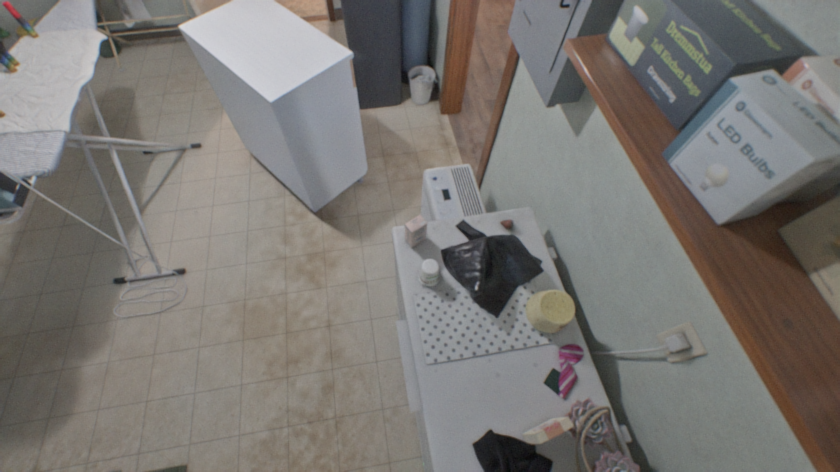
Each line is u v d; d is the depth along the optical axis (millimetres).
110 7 2868
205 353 1870
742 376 664
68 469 1631
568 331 1060
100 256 2135
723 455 729
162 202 2314
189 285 2047
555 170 1210
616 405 1066
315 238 2187
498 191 1772
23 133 1371
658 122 555
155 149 2435
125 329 1930
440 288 1124
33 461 1646
